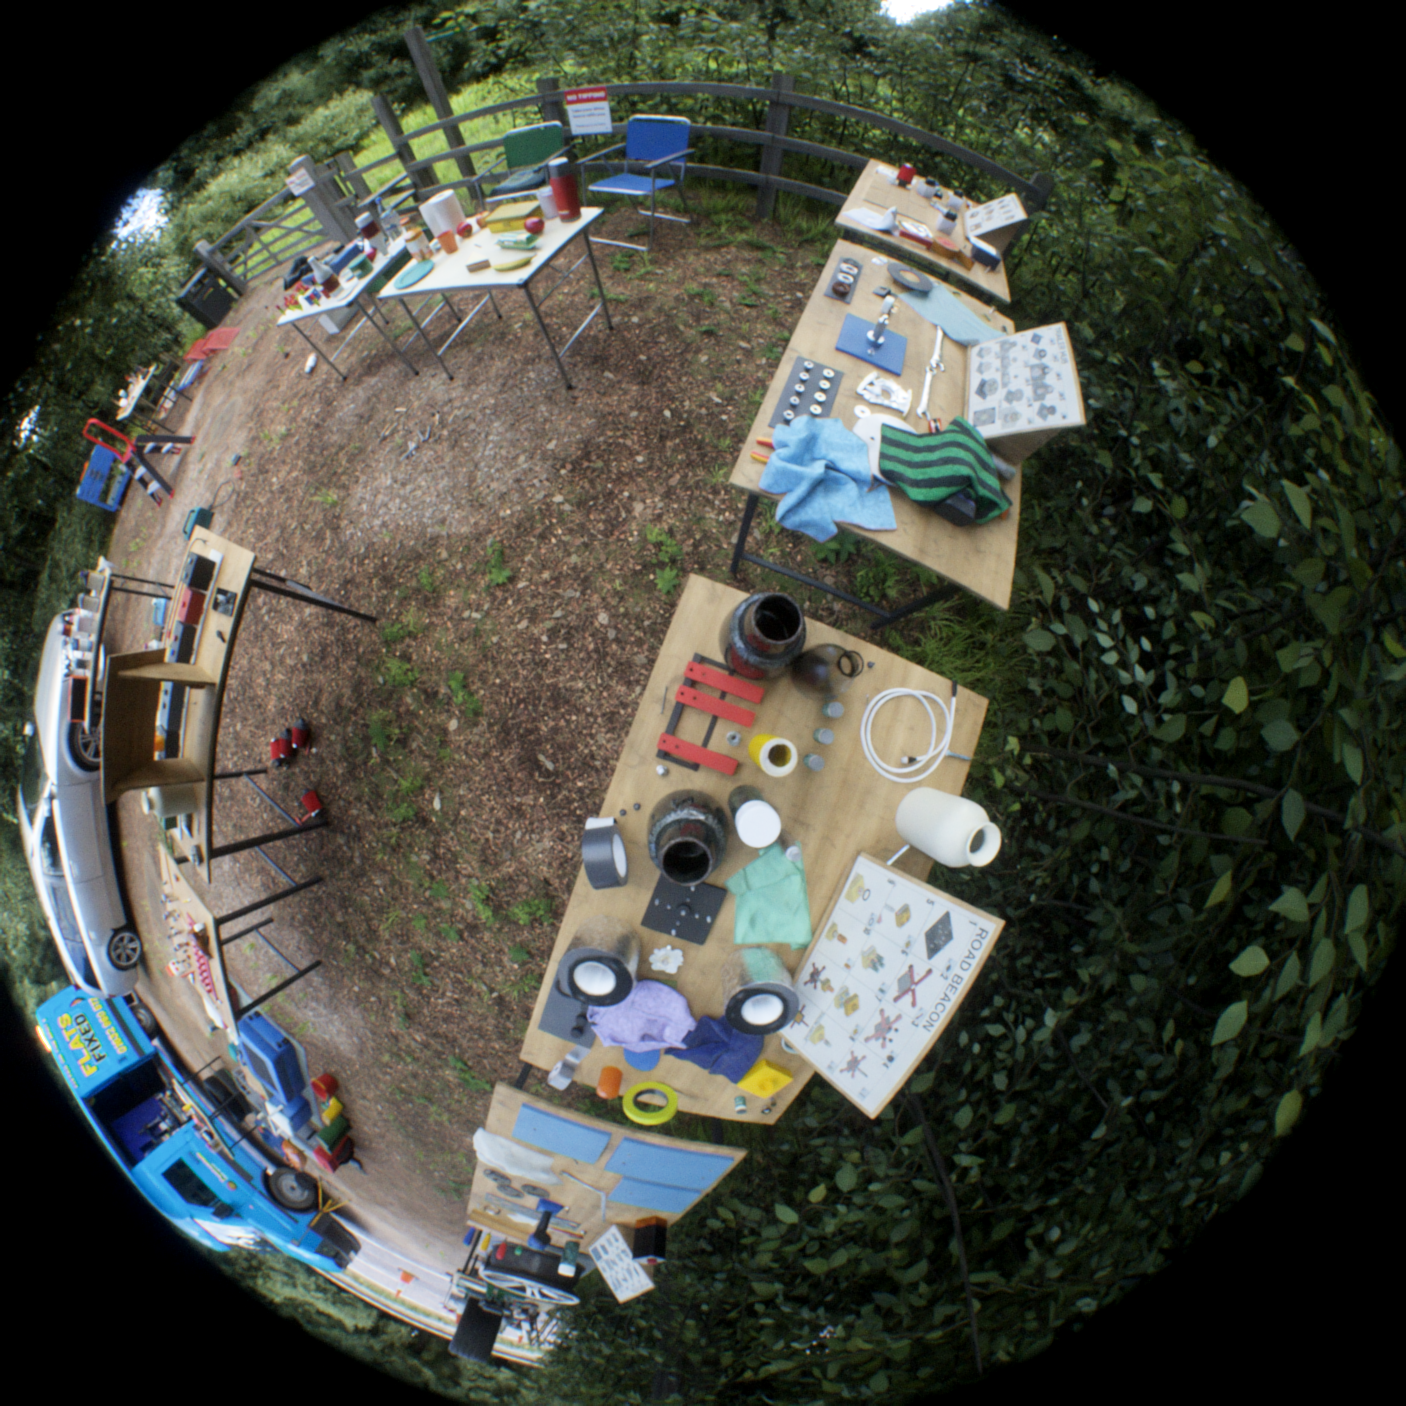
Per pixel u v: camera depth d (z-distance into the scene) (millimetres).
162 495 1608
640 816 763
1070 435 1110
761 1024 617
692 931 740
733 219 1623
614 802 764
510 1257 602
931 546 790
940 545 790
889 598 1553
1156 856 726
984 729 1390
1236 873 313
